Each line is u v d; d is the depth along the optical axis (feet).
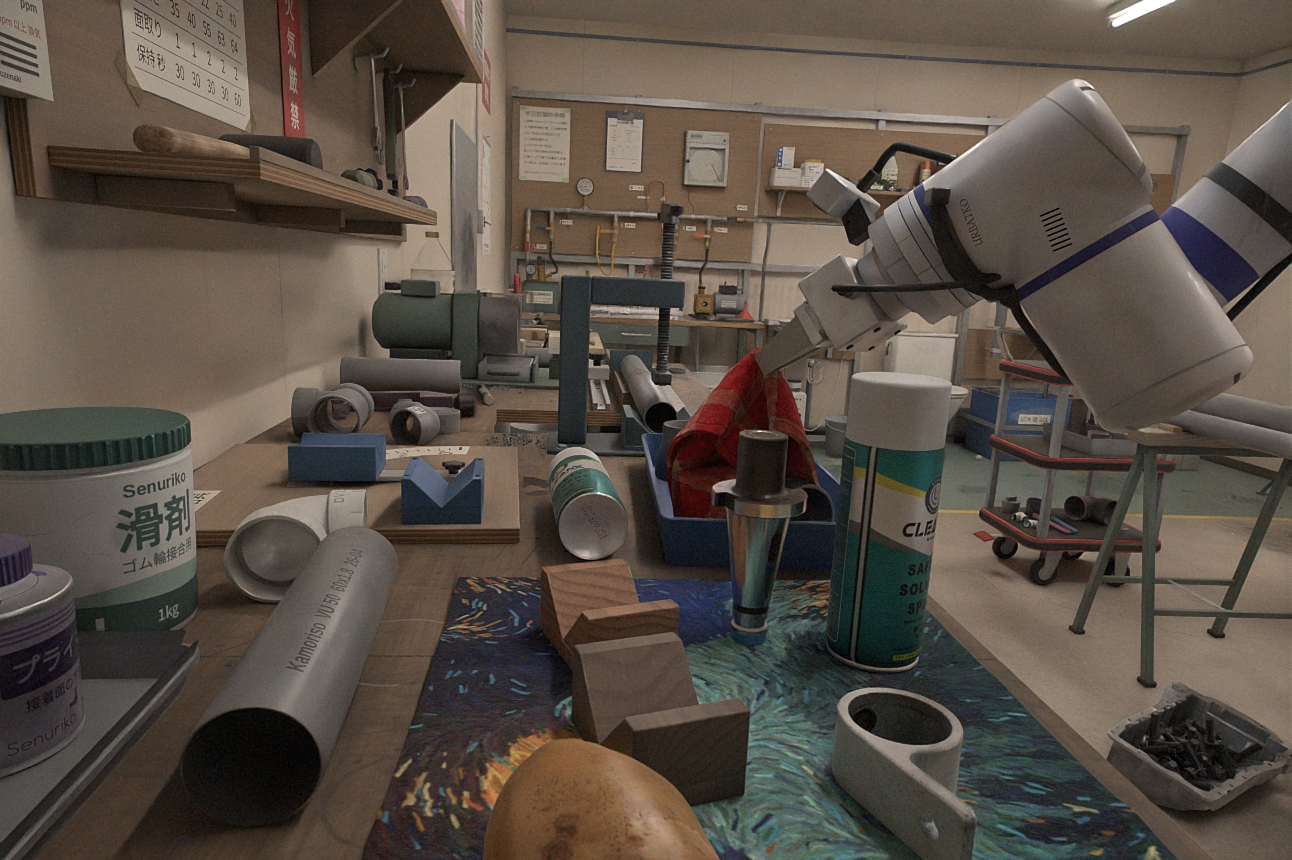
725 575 2.321
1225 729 6.716
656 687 1.472
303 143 3.112
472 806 1.280
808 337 2.228
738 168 17.074
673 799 0.956
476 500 2.490
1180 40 16.403
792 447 2.449
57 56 2.213
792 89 17.077
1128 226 1.838
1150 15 14.948
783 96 17.091
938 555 11.213
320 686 1.317
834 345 2.158
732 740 1.304
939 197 1.938
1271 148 2.061
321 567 1.727
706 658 1.797
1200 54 17.344
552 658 1.765
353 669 1.465
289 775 1.352
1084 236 1.851
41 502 1.613
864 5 14.883
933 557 11.123
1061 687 7.741
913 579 1.729
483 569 2.284
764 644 1.877
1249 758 6.584
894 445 1.669
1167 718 6.716
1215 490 15.581
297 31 4.033
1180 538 12.513
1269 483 15.300
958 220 1.960
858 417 1.713
